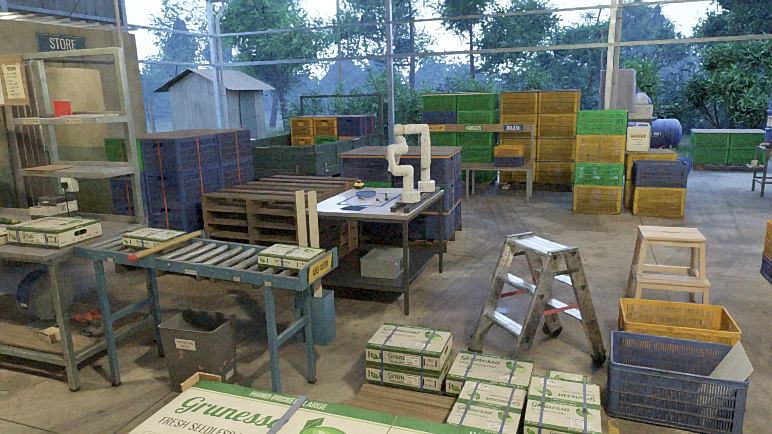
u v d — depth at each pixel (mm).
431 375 2817
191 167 5044
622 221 6902
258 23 20942
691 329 3132
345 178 5564
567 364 3395
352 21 23969
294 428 896
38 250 3101
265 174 7151
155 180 5009
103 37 6612
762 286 4588
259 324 4118
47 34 5928
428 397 2811
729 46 13778
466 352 3037
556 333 3768
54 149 3792
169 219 5381
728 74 13387
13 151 5505
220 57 12321
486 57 19644
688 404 2678
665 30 23894
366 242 6025
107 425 2898
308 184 5262
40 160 5781
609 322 3978
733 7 16264
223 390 1018
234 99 17403
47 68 7581
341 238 5276
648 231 4113
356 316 4214
